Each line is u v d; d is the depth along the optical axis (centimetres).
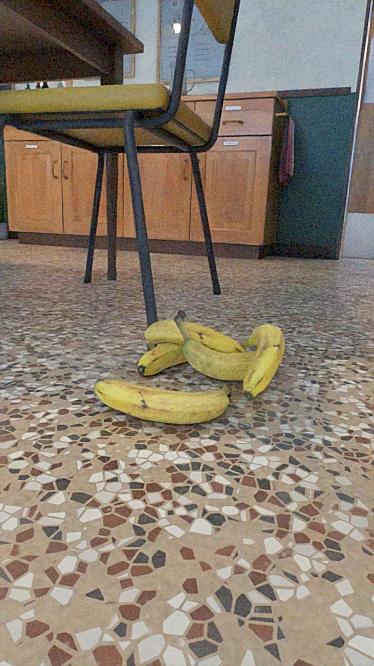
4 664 22.0
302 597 26.6
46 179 291.0
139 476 38.3
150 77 302.2
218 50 283.2
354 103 264.8
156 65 299.1
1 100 90.4
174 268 199.6
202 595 26.5
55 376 61.1
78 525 32.0
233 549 30.3
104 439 44.4
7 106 90.5
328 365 70.7
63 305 108.8
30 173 294.0
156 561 28.9
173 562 28.9
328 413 52.7
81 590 26.5
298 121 277.2
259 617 25.1
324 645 23.6
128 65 304.8
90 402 53.1
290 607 25.9
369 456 43.2
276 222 292.2
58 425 47.0
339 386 61.7
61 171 286.4
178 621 24.7
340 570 28.8
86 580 27.2
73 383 58.8
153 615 25.0
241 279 171.2
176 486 37.1
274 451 43.5
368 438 46.9
